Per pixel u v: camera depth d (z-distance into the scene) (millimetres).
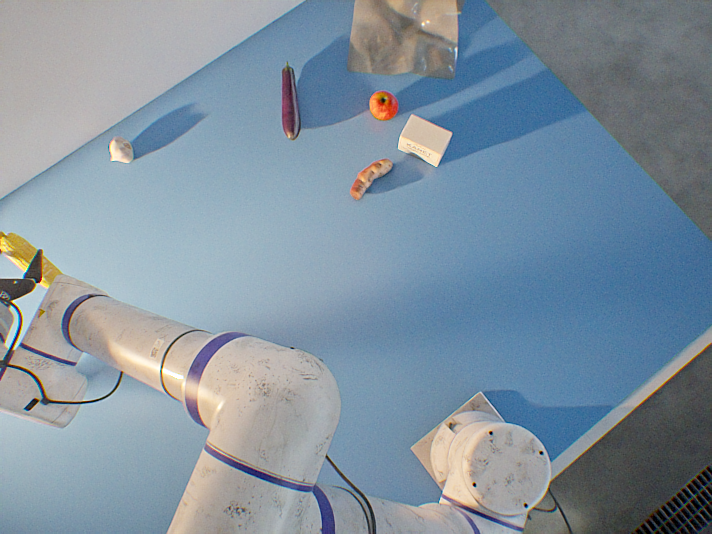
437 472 1301
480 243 1482
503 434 1084
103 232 1488
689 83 2567
